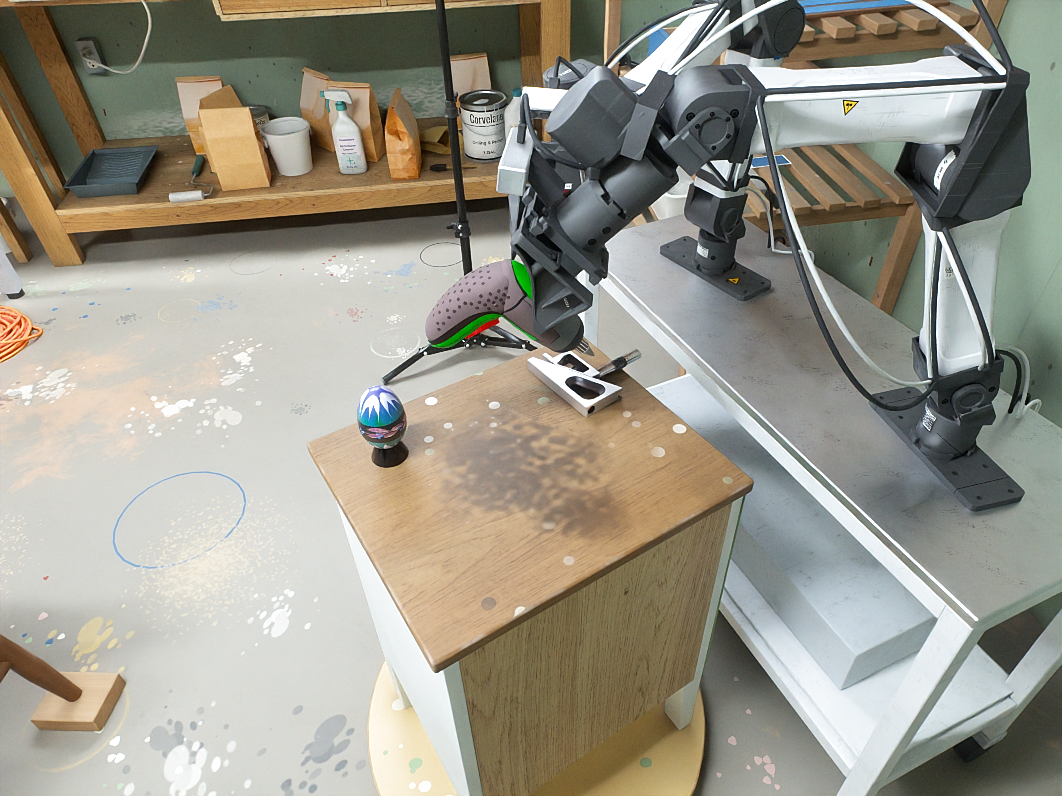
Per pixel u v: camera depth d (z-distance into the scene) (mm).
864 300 1164
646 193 658
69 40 2619
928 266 705
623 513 825
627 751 1217
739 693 1332
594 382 972
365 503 846
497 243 2581
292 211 2514
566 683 890
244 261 2529
